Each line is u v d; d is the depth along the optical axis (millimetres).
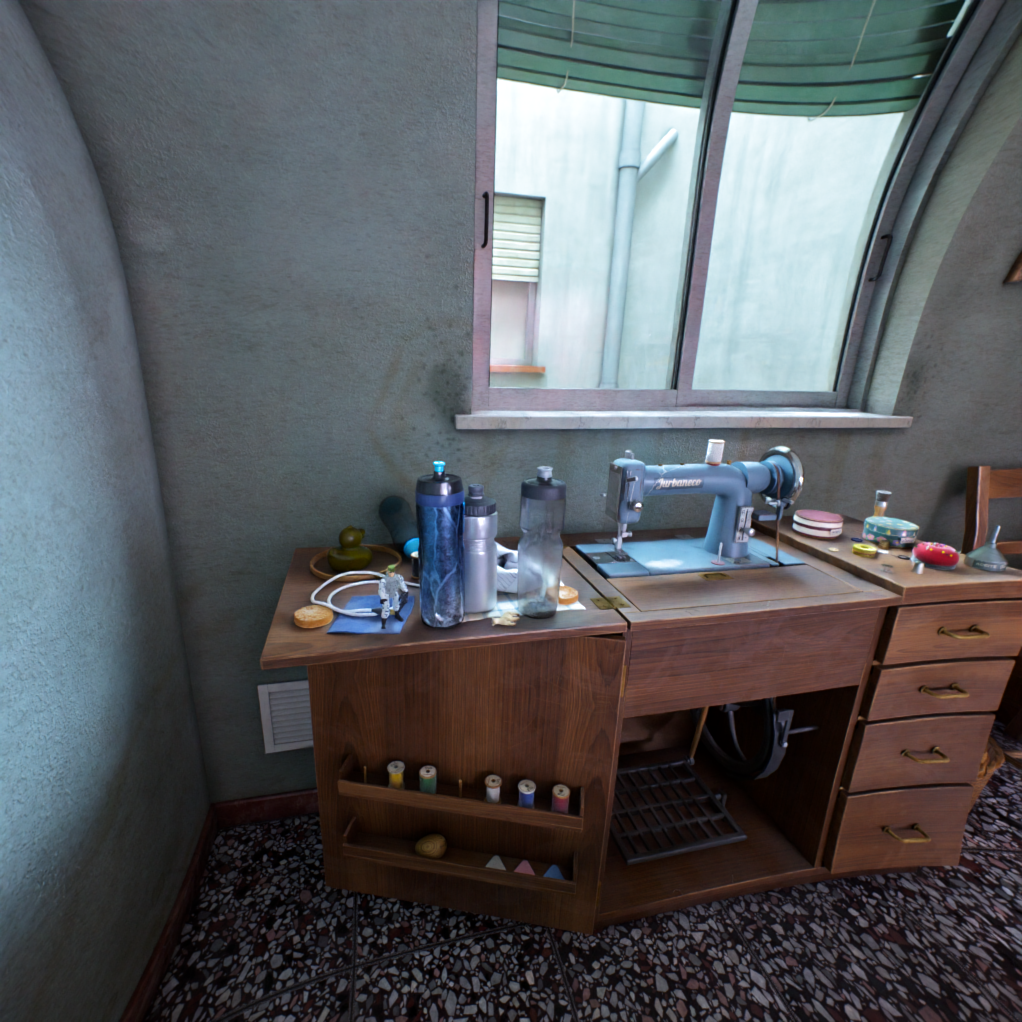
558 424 1246
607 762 938
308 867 1272
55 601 726
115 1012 972
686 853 1251
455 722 964
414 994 1038
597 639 872
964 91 1399
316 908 1181
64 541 752
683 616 903
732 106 1253
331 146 1008
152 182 964
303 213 1028
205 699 1272
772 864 1233
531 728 942
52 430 739
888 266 1490
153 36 926
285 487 1171
